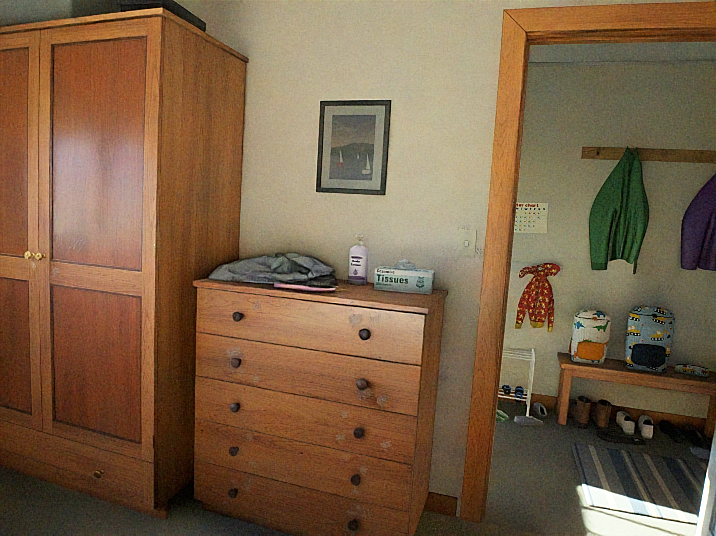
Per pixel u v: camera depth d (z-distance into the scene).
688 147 3.124
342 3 2.129
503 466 2.640
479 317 2.044
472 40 1.975
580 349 3.180
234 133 2.243
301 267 2.096
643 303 3.287
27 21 2.085
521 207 3.480
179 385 2.028
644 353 3.054
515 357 3.340
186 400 2.082
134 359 1.908
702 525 1.811
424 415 1.851
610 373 3.095
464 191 2.037
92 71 1.857
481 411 2.074
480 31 1.962
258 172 2.324
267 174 2.310
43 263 2.009
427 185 2.083
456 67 2.004
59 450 2.087
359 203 2.183
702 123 3.087
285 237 2.309
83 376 2.001
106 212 1.890
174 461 2.036
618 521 2.174
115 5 2.190
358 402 1.762
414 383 1.691
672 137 3.148
